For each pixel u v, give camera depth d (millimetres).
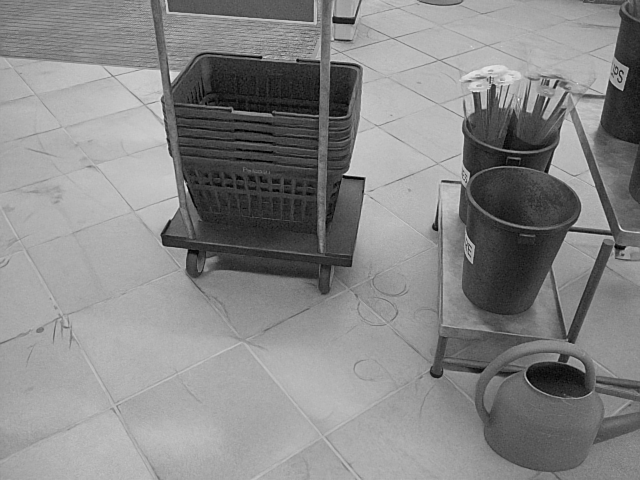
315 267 1793
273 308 1660
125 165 2197
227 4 1223
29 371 1481
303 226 1648
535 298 1441
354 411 1411
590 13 3545
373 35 3214
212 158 1515
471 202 1306
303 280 1749
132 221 1945
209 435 1355
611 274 1794
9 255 1810
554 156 2303
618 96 1424
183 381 1467
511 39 3209
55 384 1453
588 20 3453
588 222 1988
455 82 2788
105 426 1367
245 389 1452
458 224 1697
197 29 3220
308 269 1786
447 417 1403
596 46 3156
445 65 2933
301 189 1559
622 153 1415
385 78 2807
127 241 1868
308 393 1447
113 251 1830
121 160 2222
